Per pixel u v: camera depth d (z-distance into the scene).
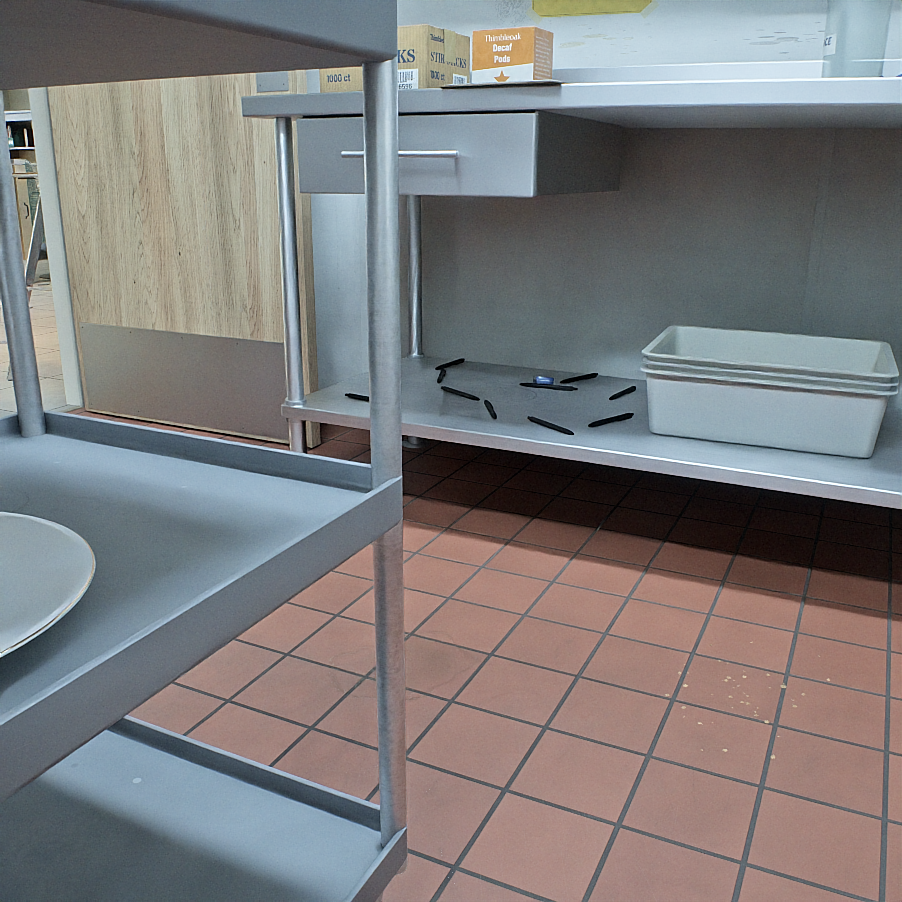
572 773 1.157
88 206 2.588
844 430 1.606
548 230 2.273
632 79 2.048
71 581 0.522
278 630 1.513
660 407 1.728
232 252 2.405
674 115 1.608
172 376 2.629
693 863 1.003
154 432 0.827
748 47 1.948
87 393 2.815
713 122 1.805
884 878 0.976
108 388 2.764
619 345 2.278
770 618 1.562
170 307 2.558
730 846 1.028
